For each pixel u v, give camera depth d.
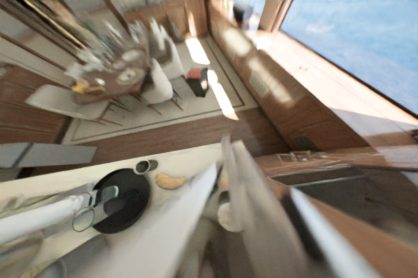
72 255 0.273
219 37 2.056
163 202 0.362
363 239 0.084
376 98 0.608
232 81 1.811
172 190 0.374
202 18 2.331
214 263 0.182
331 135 0.675
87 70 1.271
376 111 0.576
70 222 0.365
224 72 1.955
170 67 1.320
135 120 1.767
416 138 0.486
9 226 0.267
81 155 1.423
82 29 3.113
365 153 0.381
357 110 0.595
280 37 1.038
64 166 1.573
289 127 1.013
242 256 0.274
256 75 1.260
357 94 0.638
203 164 0.398
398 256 0.069
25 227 0.284
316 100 0.684
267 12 1.031
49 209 0.335
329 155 0.462
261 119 1.395
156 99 1.248
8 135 1.335
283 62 0.870
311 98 0.721
